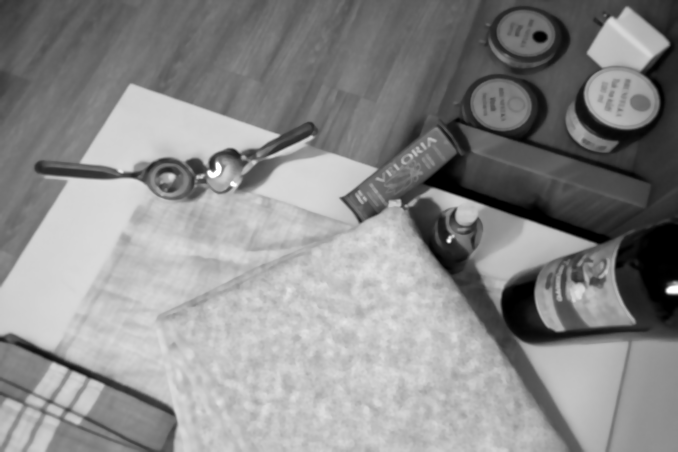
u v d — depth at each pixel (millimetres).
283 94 1558
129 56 1650
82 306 433
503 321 406
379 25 1626
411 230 383
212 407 371
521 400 358
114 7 1728
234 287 387
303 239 441
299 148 475
